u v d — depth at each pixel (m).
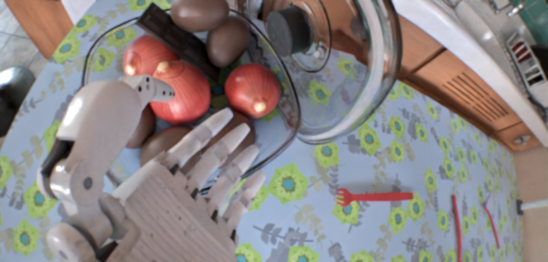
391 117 0.408
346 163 0.336
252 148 0.193
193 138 0.154
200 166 0.149
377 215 0.320
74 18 0.510
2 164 0.181
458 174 0.427
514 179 0.561
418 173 0.380
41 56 0.911
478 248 0.372
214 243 0.104
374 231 0.308
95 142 0.058
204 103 0.230
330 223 0.293
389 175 0.355
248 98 0.245
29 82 0.835
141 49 0.220
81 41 0.275
